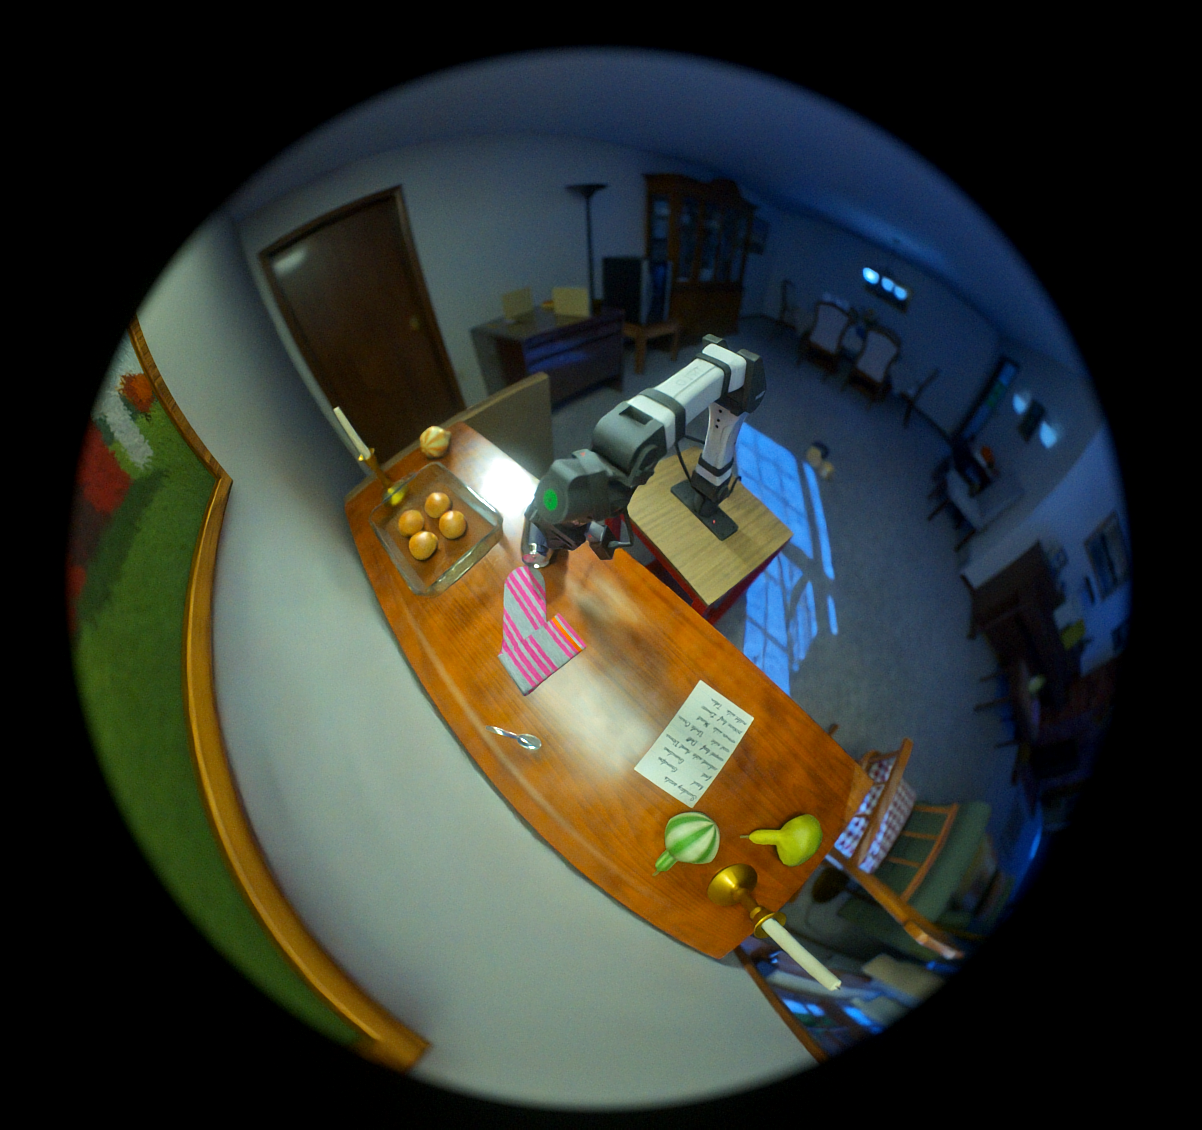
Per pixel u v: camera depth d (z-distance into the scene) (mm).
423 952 80
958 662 1160
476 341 1733
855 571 1534
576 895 309
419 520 647
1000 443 1031
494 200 900
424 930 103
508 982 90
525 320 1639
